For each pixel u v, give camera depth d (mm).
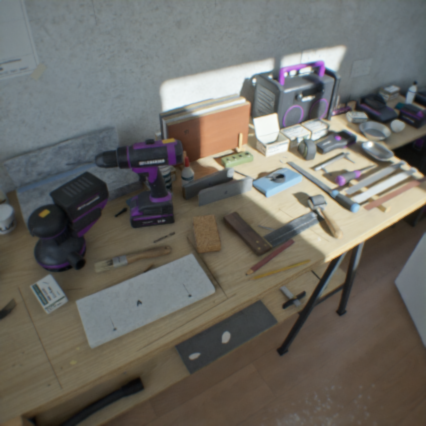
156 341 720
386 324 1654
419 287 1604
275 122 1241
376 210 1014
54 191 821
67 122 1070
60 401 648
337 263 1199
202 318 760
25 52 882
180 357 1252
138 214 932
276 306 1408
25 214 948
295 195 1063
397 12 1537
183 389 1444
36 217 782
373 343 1583
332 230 931
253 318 1347
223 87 1303
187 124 1057
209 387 1451
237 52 1237
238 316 1362
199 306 782
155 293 786
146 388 1167
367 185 1101
